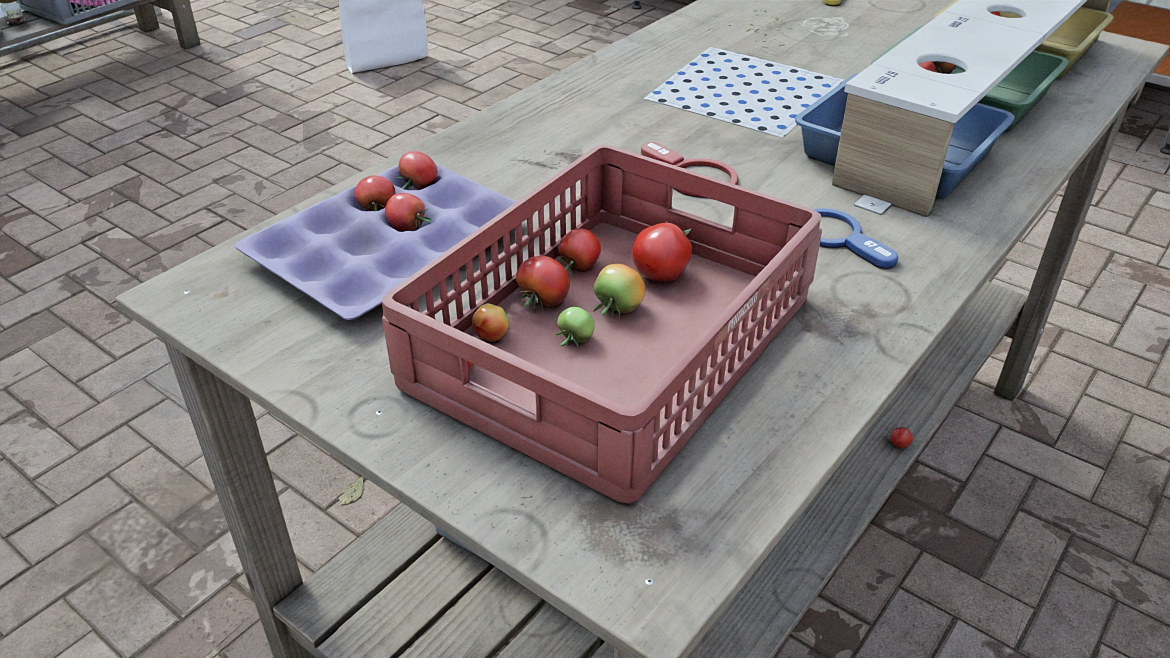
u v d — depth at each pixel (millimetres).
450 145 1453
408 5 3586
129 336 2409
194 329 1105
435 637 1452
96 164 3107
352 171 3062
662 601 812
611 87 1612
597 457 877
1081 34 1737
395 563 1560
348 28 3543
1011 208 1305
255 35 3955
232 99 3479
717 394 976
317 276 1181
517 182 1365
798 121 1379
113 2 3555
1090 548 1879
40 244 2740
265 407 1024
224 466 1306
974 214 1293
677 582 828
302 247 1217
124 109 3427
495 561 860
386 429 976
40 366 2321
